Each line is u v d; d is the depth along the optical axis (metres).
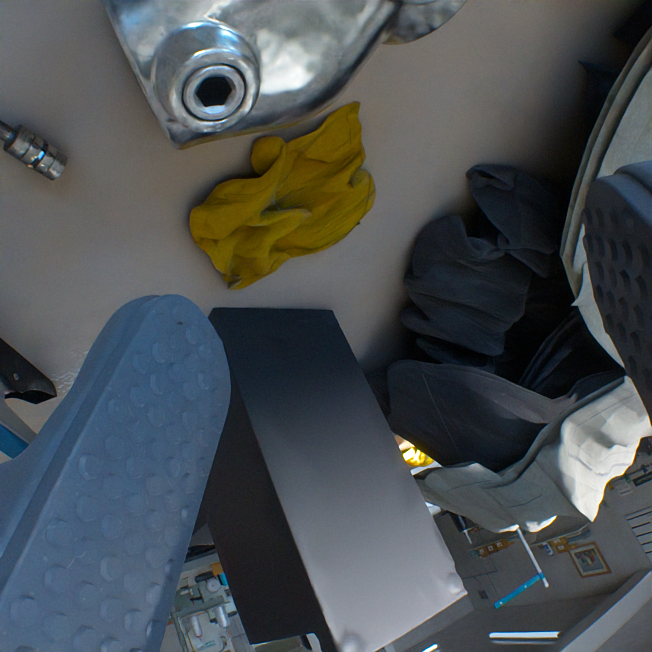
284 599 0.240
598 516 4.446
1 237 0.188
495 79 0.229
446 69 0.212
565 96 0.260
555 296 0.362
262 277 0.296
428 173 0.278
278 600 0.246
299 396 0.295
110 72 0.152
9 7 0.117
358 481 0.276
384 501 0.276
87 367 0.058
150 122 0.177
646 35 0.175
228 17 0.102
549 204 0.299
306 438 0.277
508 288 0.336
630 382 0.266
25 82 0.139
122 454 0.051
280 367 0.303
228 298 0.305
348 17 0.113
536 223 0.292
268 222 0.242
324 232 0.277
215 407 0.075
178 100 0.106
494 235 0.308
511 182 0.288
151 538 0.053
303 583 0.225
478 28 0.196
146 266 0.248
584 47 0.228
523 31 0.206
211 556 2.052
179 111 0.109
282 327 0.327
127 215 0.213
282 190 0.242
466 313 0.365
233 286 0.283
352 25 0.116
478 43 0.204
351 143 0.221
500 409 0.340
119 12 0.096
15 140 0.145
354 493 0.269
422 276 0.338
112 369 0.055
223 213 0.217
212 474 0.312
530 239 0.291
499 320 0.358
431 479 0.378
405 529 0.270
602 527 4.409
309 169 0.237
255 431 0.262
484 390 0.342
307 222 0.269
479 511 0.376
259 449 0.257
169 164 0.200
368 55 0.133
